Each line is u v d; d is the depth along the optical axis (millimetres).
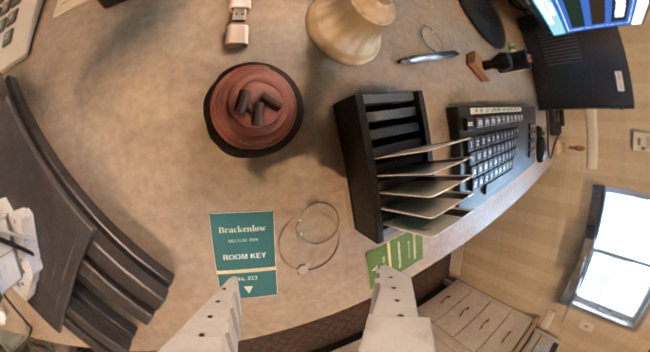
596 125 372
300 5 167
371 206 169
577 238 511
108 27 109
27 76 73
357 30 151
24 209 62
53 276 77
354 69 192
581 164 491
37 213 71
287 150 180
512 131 281
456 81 244
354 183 187
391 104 196
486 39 267
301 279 197
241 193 171
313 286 203
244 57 159
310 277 200
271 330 193
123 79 125
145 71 132
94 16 99
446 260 1450
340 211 202
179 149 151
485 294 1114
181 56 141
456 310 1091
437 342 904
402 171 155
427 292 1426
